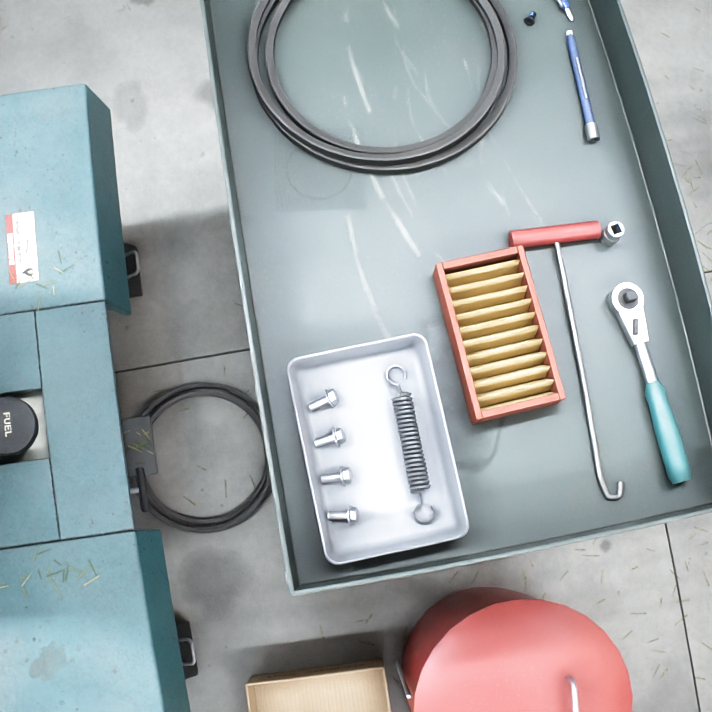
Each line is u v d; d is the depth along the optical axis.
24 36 1.779
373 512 0.786
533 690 1.119
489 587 1.495
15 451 1.034
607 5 0.854
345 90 0.876
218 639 1.522
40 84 1.753
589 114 0.858
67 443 1.067
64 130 1.161
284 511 0.769
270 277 0.835
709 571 1.541
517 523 0.786
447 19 0.894
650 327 0.823
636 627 1.521
